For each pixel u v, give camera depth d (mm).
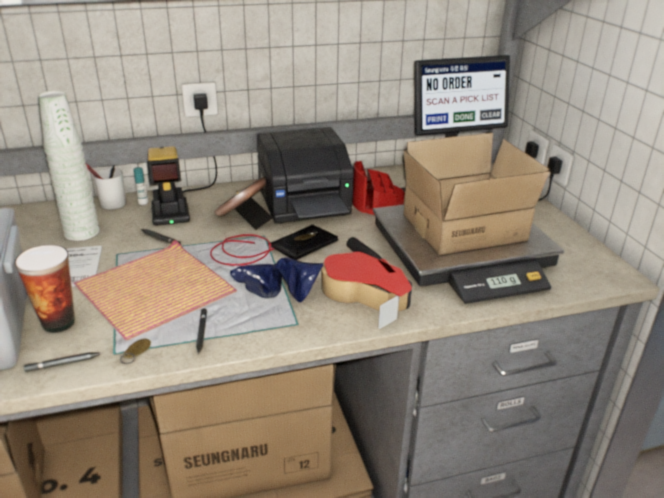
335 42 1598
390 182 1599
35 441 1601
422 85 1565
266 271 1261
